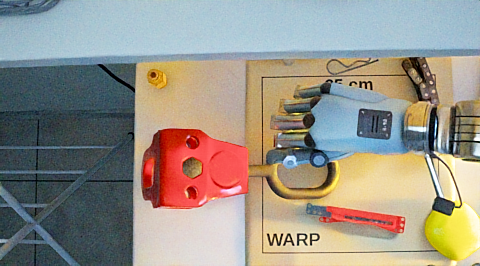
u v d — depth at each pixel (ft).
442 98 3.379
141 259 3.431
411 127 2.759
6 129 6.533
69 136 6.456
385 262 3.302
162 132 3.052
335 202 3.368
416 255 3.291
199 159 3.072
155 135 3.187
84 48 1.496
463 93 3.376
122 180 6.347
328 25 1.447
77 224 6.336
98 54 1.491
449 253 3.235
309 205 3.379
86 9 1.508
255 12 1.467
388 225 3.278
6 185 6.458
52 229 6.354
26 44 1.512
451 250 3.230
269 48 1.453
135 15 1.493
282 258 3.356
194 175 3.053
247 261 3.372
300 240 3.359
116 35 1.492
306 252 3.348
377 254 3.311
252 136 3.452
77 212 6.351
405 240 3.306
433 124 2.737
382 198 3.347
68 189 4.672
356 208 3.354
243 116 3.475
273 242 3.371
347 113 2.826
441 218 3.253
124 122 6.418
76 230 6.329
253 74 3.493
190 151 3.064
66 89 5.305
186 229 3.428
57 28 1.509
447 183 3.321
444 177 3.327
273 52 1.459
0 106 6.028
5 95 5.526
